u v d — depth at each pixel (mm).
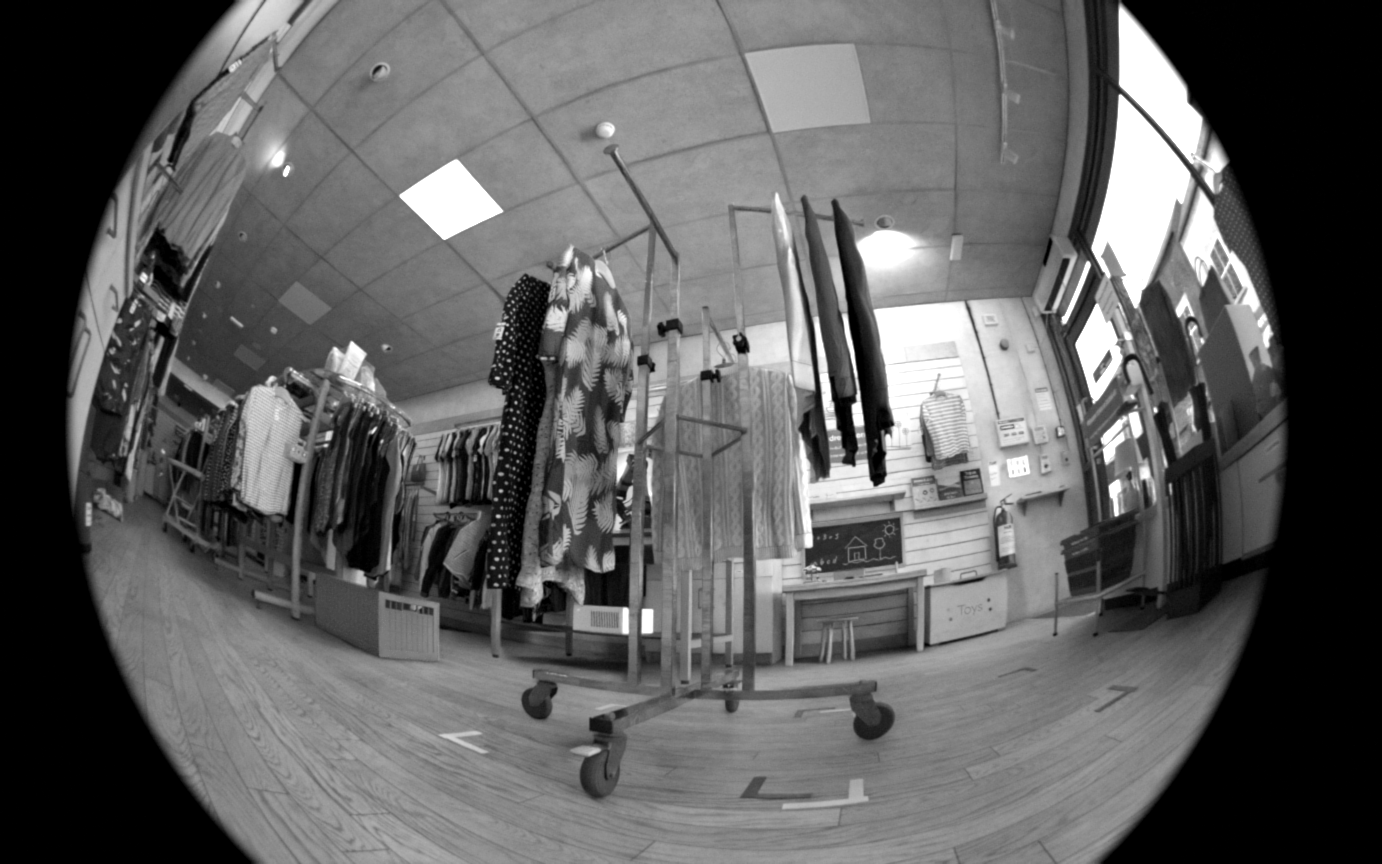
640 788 619
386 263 3205
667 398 1134
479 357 4707
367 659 1288
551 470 1164
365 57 1350
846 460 1233
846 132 2224
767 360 4033
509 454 1225
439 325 4123
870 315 926
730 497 1502
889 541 3134
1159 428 722
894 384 3549
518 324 1332
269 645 796
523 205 2849
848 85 1889
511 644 3398
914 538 3080
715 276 3595
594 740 626
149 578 396
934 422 3081
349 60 1305
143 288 465
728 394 1640
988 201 2456
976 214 2611
